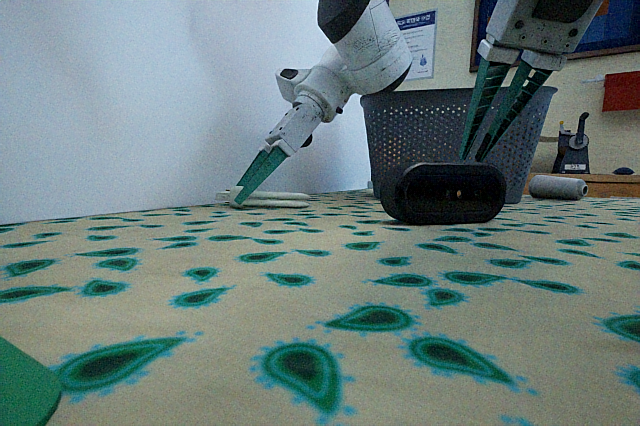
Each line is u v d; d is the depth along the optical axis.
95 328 0.133
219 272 0.207
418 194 0.392
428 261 0.241
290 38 0.754
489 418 0.088
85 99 0.415
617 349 0.125
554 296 0.177
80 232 0.324
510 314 0.153
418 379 0.104
